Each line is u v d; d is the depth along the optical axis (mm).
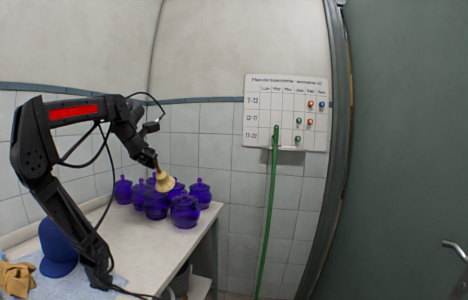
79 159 595
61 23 327
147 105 1041
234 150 952
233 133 940
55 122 186
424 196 287
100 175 725
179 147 1027
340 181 825
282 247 965
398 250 345
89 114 267
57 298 165
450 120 191
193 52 929
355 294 489
